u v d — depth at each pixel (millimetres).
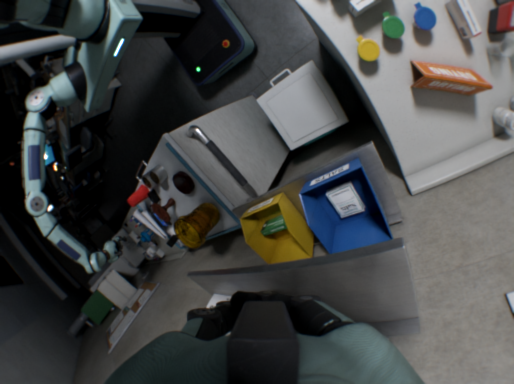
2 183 3406
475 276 156
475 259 172
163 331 646
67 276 4312
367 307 211
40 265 2365
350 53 312
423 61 244
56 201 6909
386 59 284
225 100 1419
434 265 232
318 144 1242
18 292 1126
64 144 1706
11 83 1348
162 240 1412
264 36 1000
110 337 914
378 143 687
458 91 224
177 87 1490
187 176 661
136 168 2591
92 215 5657
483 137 245
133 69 1508
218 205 706
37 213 423
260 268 258
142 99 1721
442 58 215
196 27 880
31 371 429
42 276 2248
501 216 161
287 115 823
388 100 337
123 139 2293
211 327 102
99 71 439
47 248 4296
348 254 173
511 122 154
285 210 437
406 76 284
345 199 380
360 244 365
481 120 230
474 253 179
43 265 2559
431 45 212
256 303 55
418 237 297
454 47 185
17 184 4377
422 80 237
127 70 1538
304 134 848
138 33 667
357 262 165
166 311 781
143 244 1775
